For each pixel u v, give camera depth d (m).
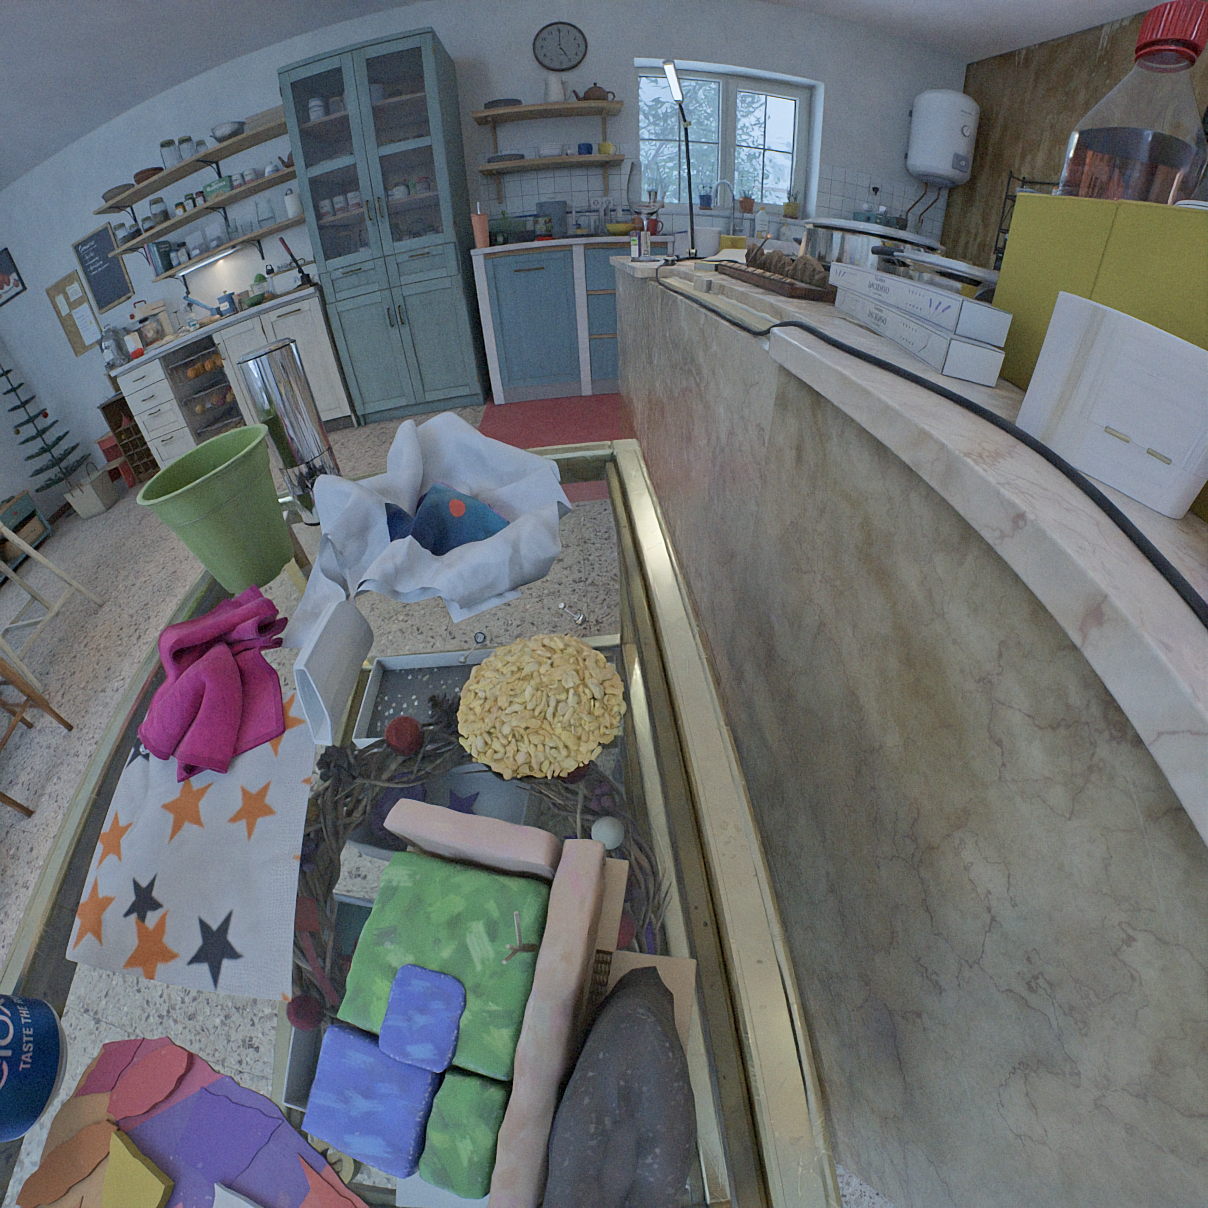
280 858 0.172
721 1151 0.231
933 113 1.433
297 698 0.240
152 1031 0.449
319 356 2.089
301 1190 0.073
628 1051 0.077
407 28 1.203
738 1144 0.101
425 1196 0.196
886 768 0.229
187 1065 0.094
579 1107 0.067
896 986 0.196
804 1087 0.108
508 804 0.480
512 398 2.498
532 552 0.279
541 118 1.730
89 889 0.138
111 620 1.333
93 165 1.116
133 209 1.413
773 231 2.307
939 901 0.173
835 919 0.281
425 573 0.279
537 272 2.001
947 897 0.168
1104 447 0.123
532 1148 0.082
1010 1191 0.074
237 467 0.251
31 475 1.892
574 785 0.394
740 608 0.479
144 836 0.167
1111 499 0.121
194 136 1.270
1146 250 0.106
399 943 0.139
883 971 0.212
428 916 0.148
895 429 0.170
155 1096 0.080
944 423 0.156
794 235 2.322
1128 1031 0.062
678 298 0.549
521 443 2.079
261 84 1.203
